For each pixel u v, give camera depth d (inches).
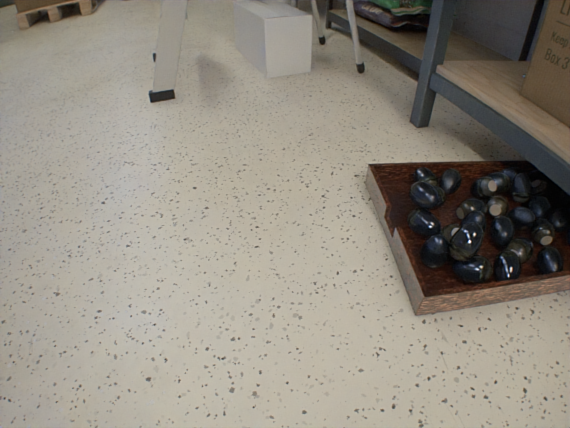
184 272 21.62
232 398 15.85
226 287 20.87
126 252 22.69
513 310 19.48
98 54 57.95
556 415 14.49
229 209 26.13
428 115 35.43
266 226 24.85
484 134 35.94
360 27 55.06
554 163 21.33
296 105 39.57
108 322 18.63
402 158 31.70
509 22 45.39
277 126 35.74
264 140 33.61
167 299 20.05
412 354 17.65
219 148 32.49
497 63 33.84
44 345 17.13
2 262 21.42
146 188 27.92
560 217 23.06
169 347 17.74
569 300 19.80
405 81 46.53
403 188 27.68
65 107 40.60
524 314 19.23
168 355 17.39
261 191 27.77
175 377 16.50
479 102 27.22
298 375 16.85
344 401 15.83
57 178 28.98
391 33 52.28
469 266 19.77
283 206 26.46
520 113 24.33
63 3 87.94
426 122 35.98
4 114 40.21
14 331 17.55
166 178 28.95
